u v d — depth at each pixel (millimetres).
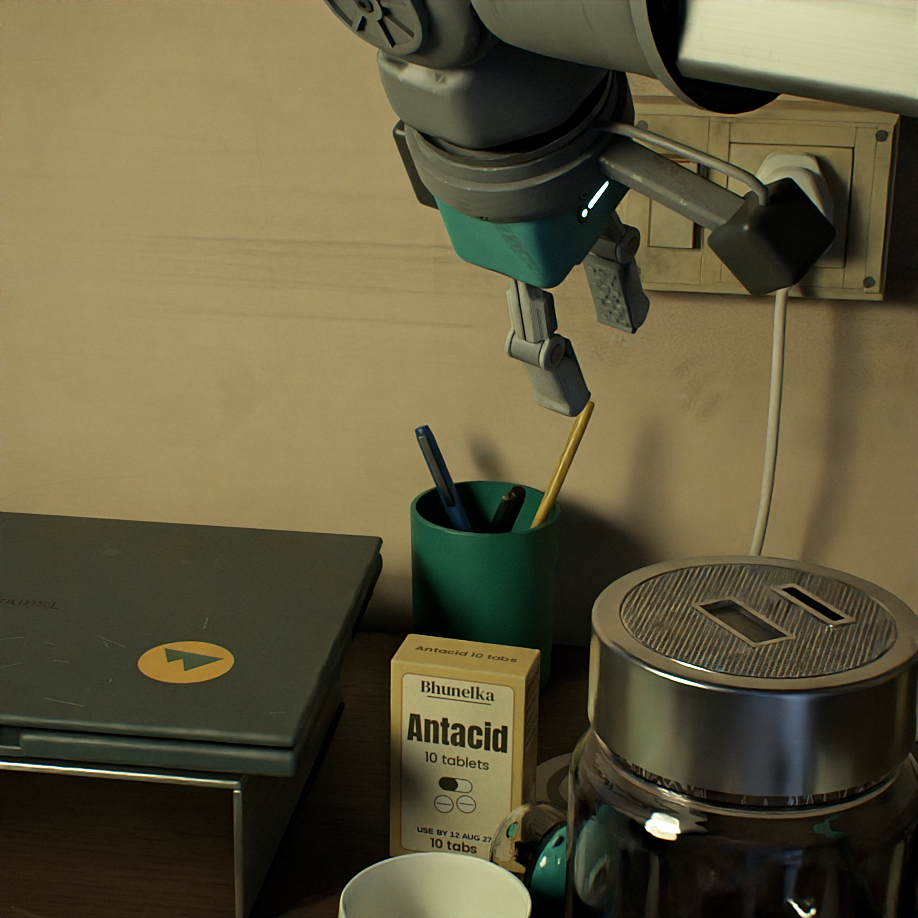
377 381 1170
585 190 632
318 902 939
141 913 928
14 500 1219
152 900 938
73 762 902
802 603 825
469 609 1098
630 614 814
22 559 1050
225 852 977
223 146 1134
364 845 986
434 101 600
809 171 1063
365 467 1188
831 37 470
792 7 476
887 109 467
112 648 956
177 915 927
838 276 1092
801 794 769
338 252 1147
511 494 1070
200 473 1201
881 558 1173
